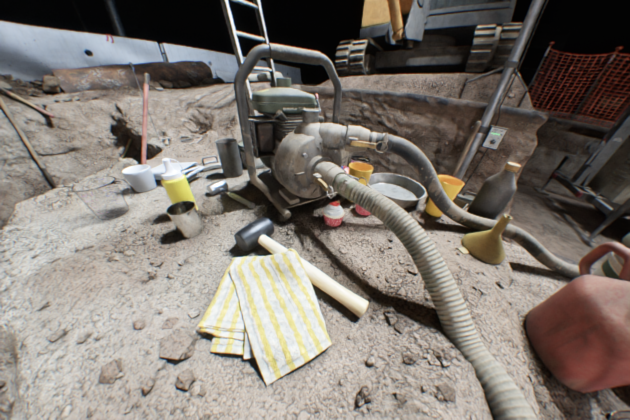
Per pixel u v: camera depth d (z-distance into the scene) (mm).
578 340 277
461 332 246
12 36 2093
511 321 299
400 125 2074
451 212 532
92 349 234
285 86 527
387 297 361
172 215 421
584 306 281
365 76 2185
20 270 350
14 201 1659
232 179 773
